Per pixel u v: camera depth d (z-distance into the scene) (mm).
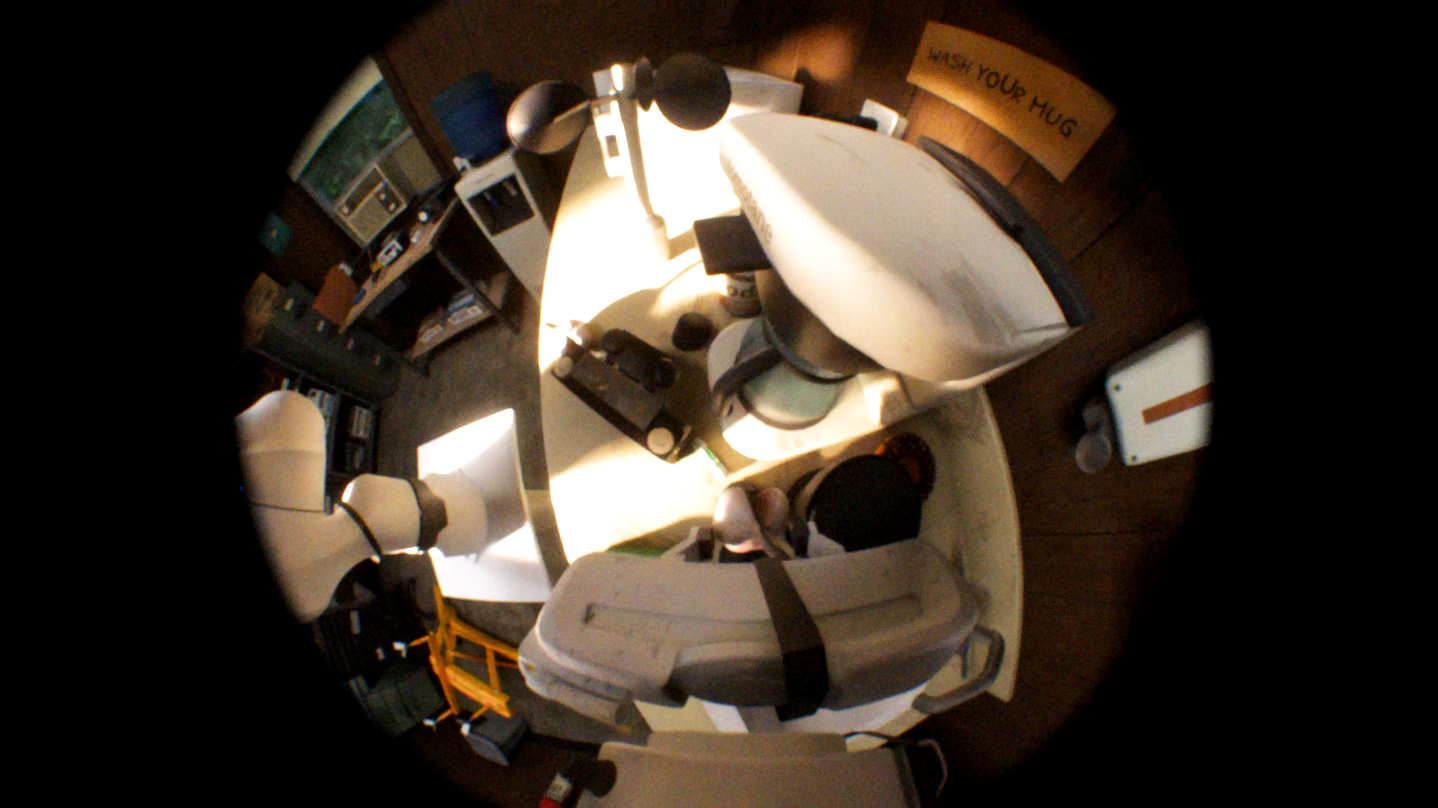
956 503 280
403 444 1041
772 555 147
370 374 875
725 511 161
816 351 126
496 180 598
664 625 80
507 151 559
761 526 162
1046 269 61
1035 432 164
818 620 77
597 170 536
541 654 59
